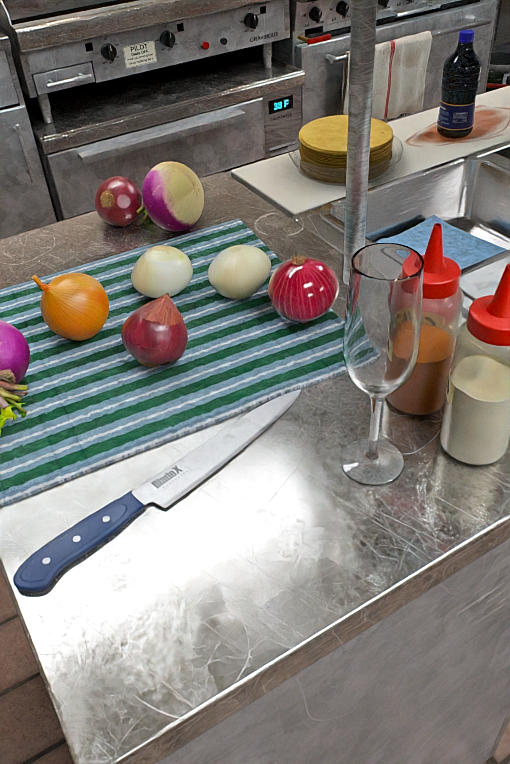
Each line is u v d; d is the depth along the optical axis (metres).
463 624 0.681
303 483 0.624
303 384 0.720
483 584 0.647
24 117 1.939
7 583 0.563
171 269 0.809
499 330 0.533
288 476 0.632
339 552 0.567
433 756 0.917
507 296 0.531
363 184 0.774
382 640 0.590
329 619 0.522
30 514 0.614
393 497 0.607
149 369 0.752
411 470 0.629
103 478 0.642
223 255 0.811
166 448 0.667
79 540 0.581
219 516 0.601
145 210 1.033
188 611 0.534
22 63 1.895
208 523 0.596
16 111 1.919
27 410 0.713
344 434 0.668
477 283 0.832
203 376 0.738
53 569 0.561
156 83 2.304
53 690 0.492
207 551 0.575
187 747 0.503
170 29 2.056
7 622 1.535
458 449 0.621
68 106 2.181
